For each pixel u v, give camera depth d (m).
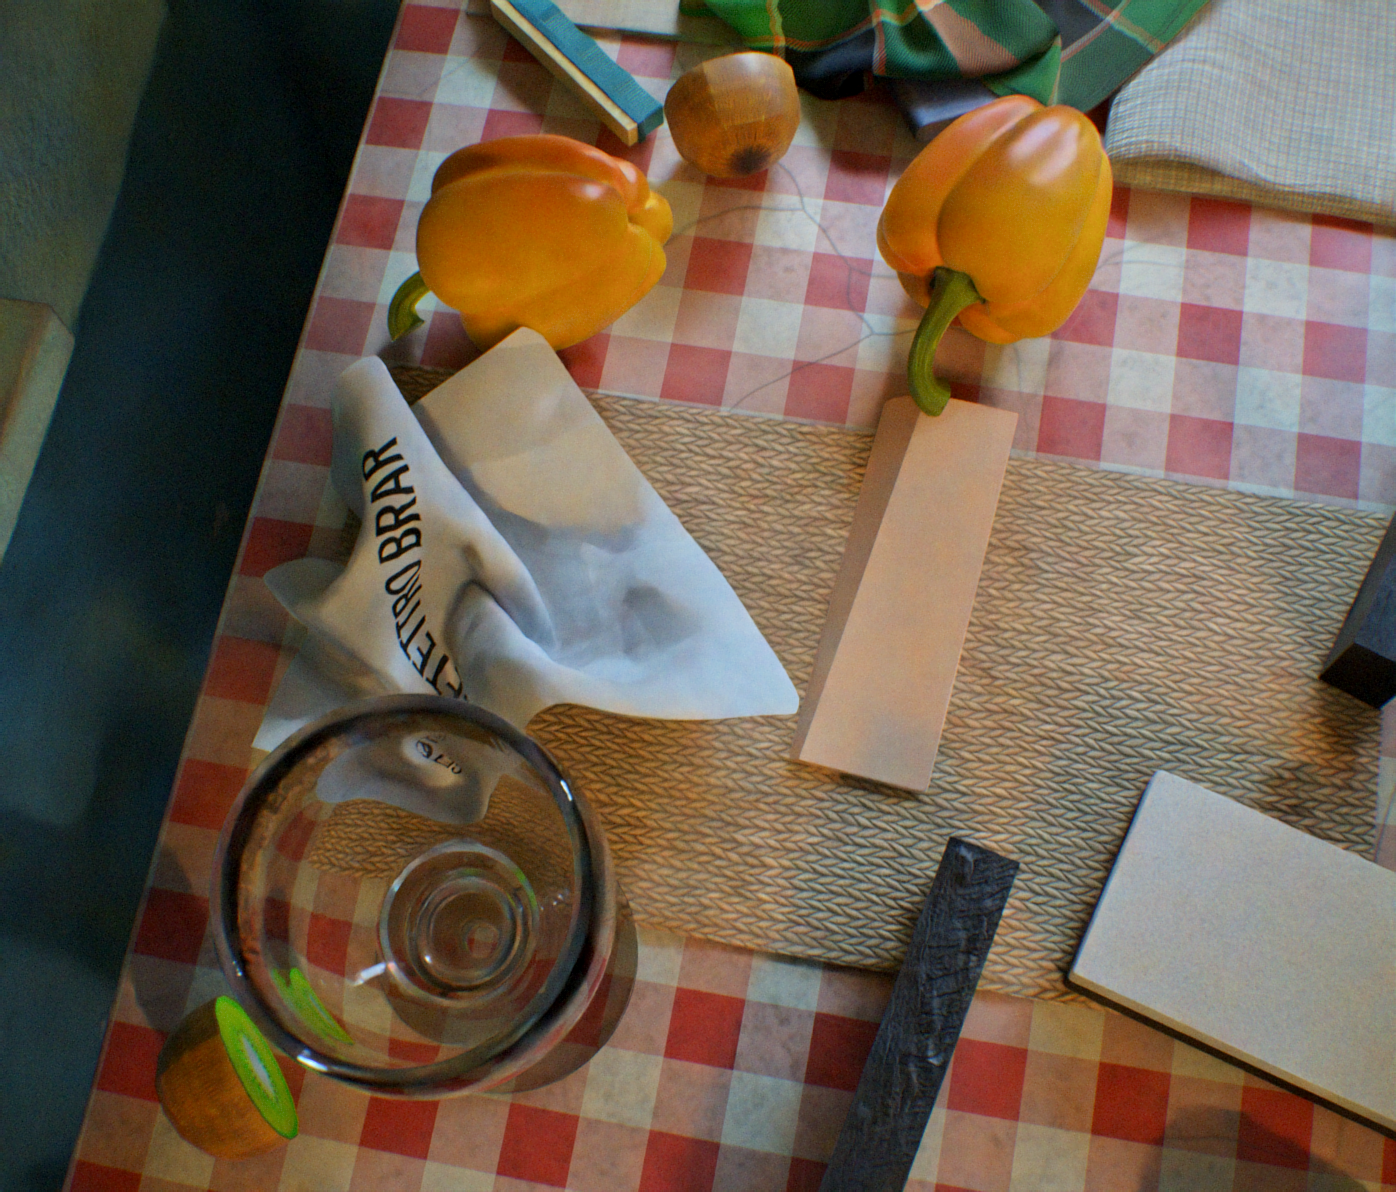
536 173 0.653
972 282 0.663
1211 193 0.728
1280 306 0.710
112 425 1.073
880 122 0.751
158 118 1.069
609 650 0.655
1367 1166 0.596
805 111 0.755
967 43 0.734
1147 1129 0.606
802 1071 0.620
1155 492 0.683
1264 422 0.693
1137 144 0.720
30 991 1.073
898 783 0.646
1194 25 0.738
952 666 0.657
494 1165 0.616
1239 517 0.677
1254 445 0.690
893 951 0.630
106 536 1.089
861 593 0.667
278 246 1.292
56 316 0.484
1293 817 0.636
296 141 1.294
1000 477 0.676
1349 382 0.696
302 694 0.651
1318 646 0.658
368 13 1.183
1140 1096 0.610
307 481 0.711
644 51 0.772
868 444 0.697
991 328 0.690
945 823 0.644
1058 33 0.734
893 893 0.637
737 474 0.697
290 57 1.246
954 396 0.705
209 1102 0.577
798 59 0.758
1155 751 0.648
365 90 1.270
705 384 0.714
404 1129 0.622
